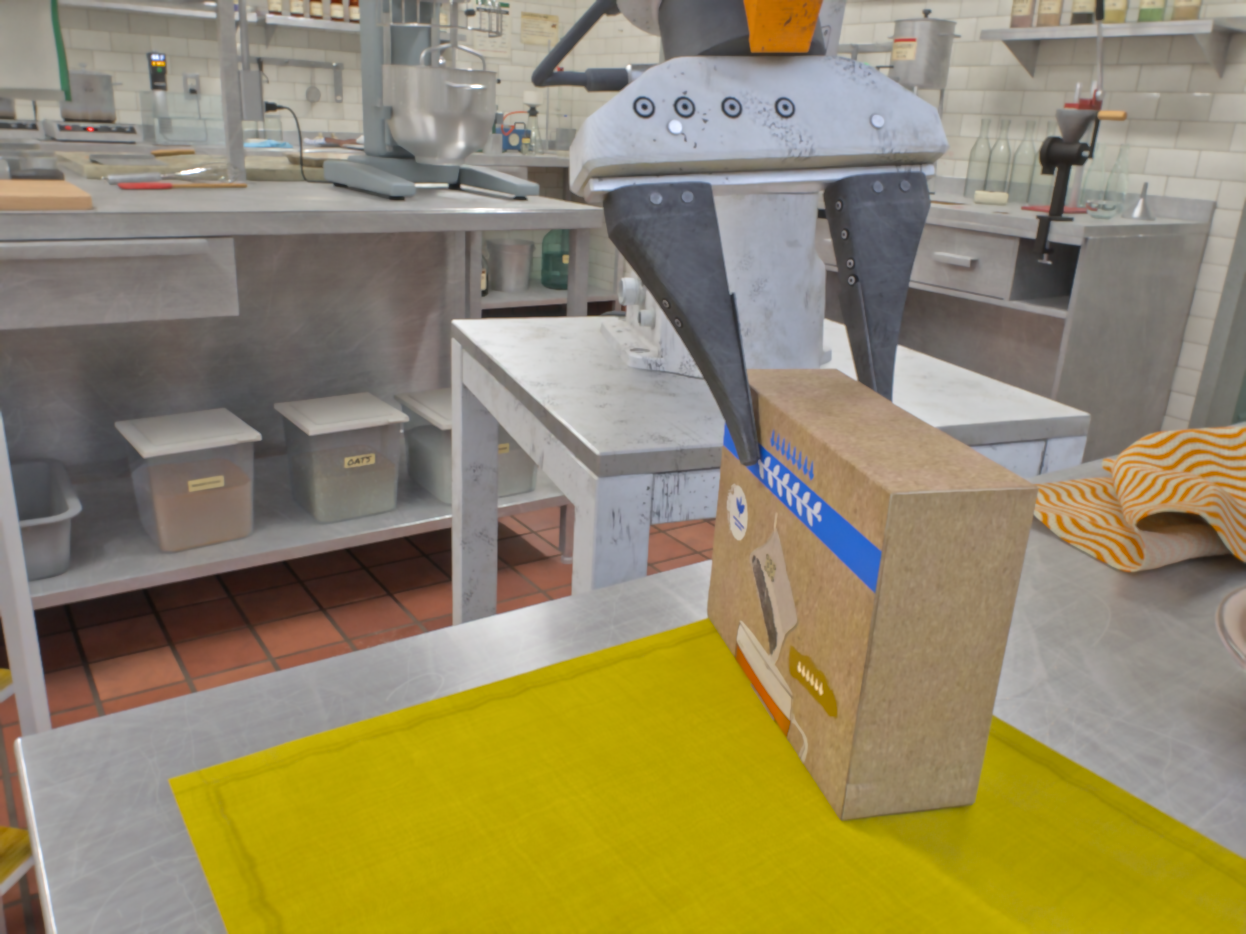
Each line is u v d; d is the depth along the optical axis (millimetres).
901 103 373
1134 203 2837
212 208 1830
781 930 256
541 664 376
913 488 265
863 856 283
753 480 358
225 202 1945
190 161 2599
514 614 412
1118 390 2857
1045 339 3340
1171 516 553
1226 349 2891
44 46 2102
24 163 2310
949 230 2881
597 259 5533
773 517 341
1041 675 387
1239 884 281
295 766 308
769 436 342
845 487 287
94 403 2407
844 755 292
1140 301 2779
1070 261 2872
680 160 345
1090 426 2829
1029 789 317
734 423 349
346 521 2248
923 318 3741
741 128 352
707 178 358
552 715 342
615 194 344
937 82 3273
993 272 2782
